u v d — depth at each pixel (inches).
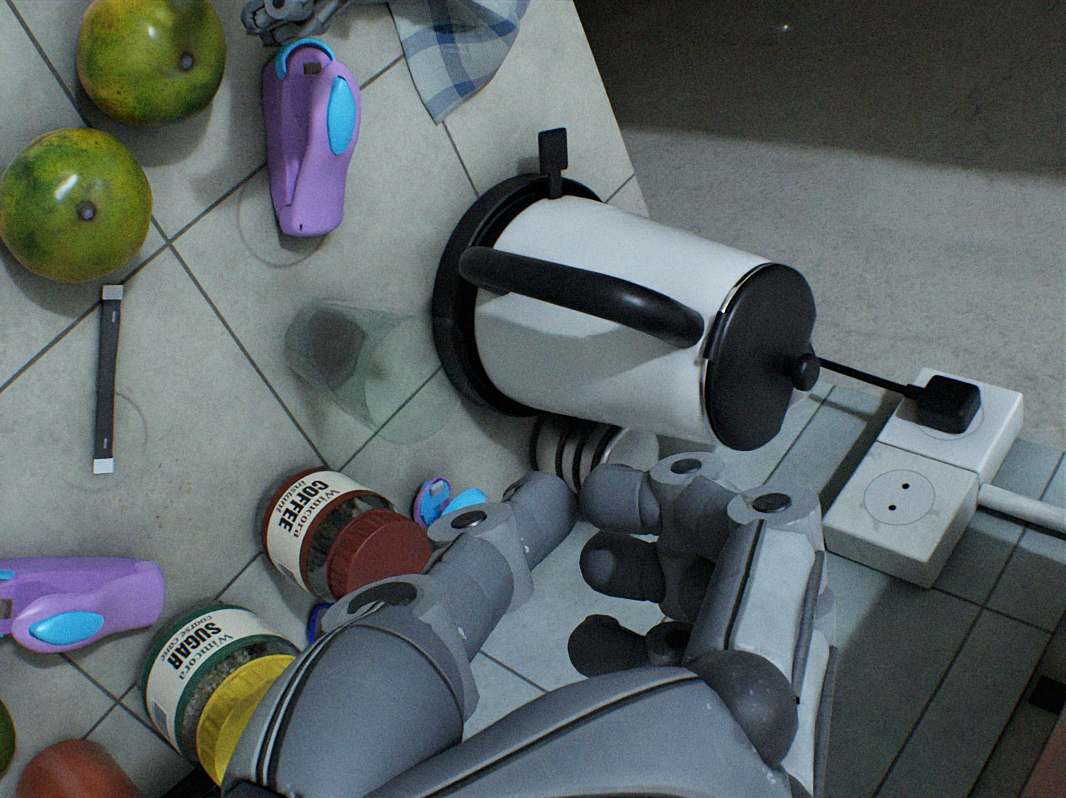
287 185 23.08
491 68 26.49
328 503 24.46
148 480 23.31
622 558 8.58
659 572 8.44
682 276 24.58
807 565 6.61
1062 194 37.94
